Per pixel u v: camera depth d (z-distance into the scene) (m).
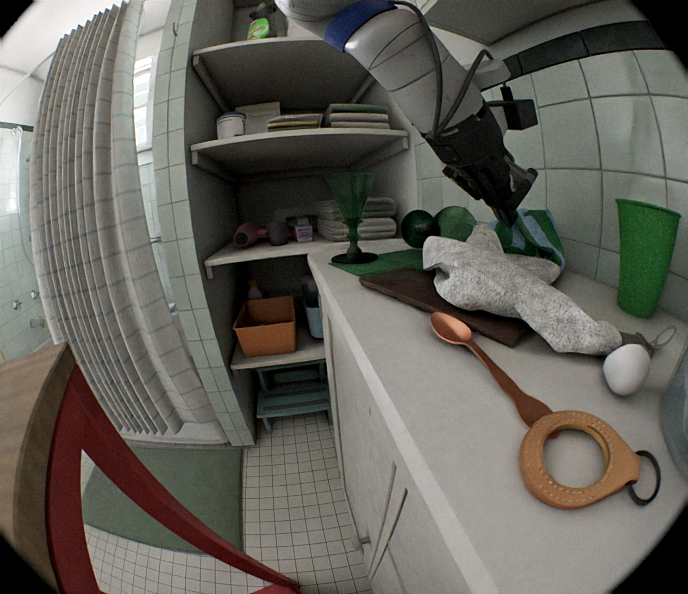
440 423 0.091
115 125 0.480
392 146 0.802
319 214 0.992
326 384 1.146
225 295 0.961
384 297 0.231
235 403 0.857
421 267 0.316
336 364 0.413
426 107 0.165
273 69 0.724
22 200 0.747
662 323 0.095
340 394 0.415
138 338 0.707
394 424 0.098
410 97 0.164
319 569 0.427
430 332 0.164
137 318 0.705
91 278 0.590
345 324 0.190
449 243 0.207
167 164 0.581
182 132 0.561
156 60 0.902
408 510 0.111
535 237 0.260
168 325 0.734
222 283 0.938
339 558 0.466
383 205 0.803
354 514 0.482
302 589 0.353
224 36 0.821
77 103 0.397
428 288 0.219
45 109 0.333
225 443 0.940
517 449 0.068
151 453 0.806
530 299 0.130
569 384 0.090
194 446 0.901
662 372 0.057
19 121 0.463
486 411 0.091
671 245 0.076
